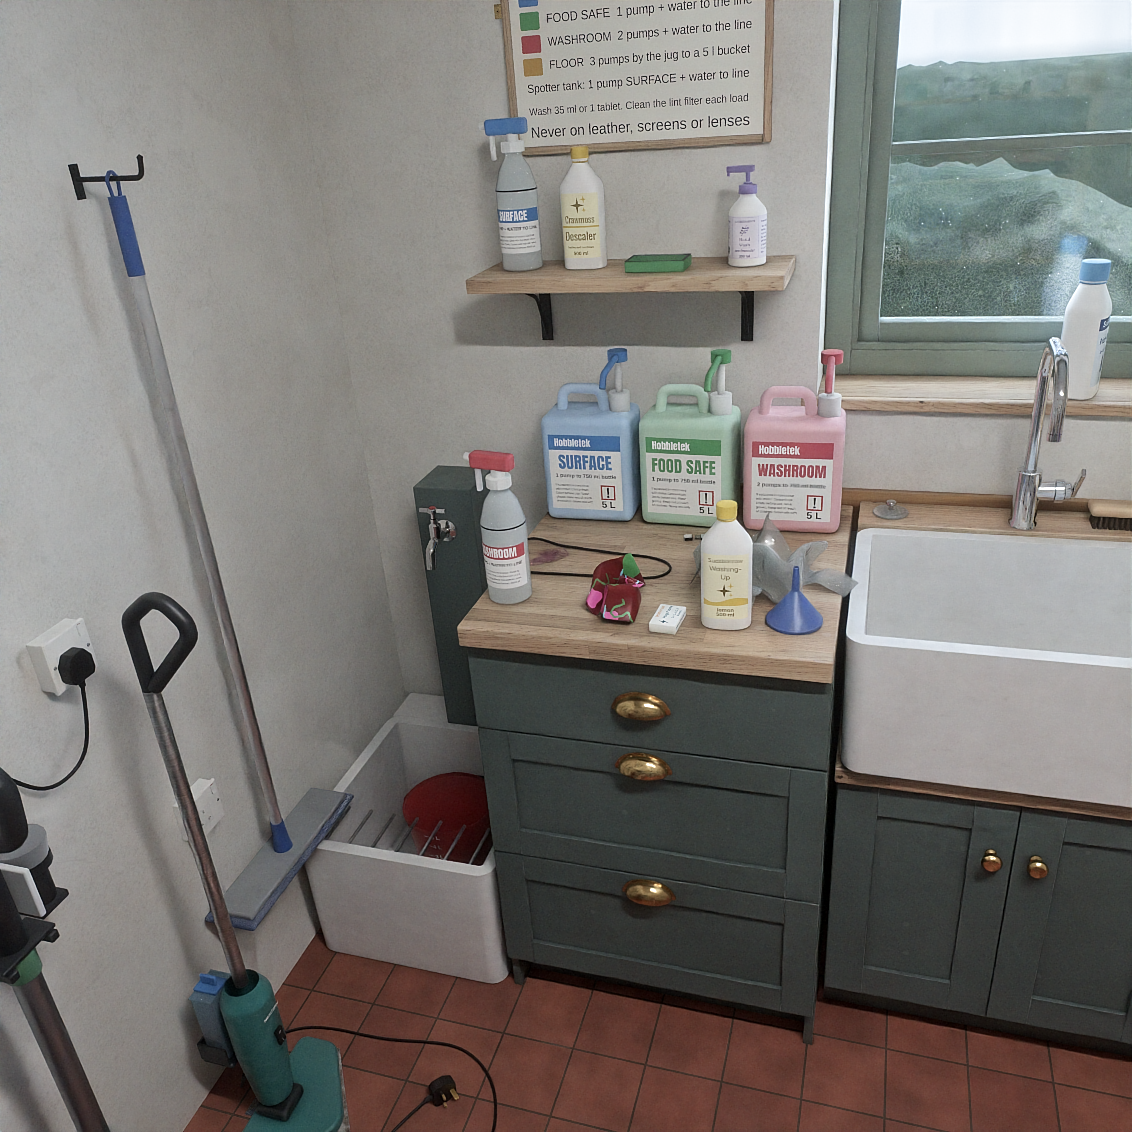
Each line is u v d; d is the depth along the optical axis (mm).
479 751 2475
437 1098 1892
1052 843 1668
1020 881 1721
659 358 2053
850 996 2040
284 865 1986
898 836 1764
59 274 1468
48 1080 1561
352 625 2379
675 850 1828
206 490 1825
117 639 1635
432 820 2470
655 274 1799
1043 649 1918
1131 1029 1792
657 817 1805
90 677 1584
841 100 1879
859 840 1783
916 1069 1904
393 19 1909
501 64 1888
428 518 2232
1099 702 1491
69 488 1515
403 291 2155
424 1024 2073
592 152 1910
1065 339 1824
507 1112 1883
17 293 1400
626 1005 2081
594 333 2071
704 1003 2072
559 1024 2050
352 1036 2059
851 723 1643
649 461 1963
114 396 1590
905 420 1962
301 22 1963
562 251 2013
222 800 1939
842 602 1755
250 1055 1771
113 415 1591
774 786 1687
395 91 1969
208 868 1622
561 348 2107
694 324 2000
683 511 1987
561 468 2024
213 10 1749
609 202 1943
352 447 2319
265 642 2039
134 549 1658
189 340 1751
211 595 1861
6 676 1429
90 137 1505
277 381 2014
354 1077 1973
